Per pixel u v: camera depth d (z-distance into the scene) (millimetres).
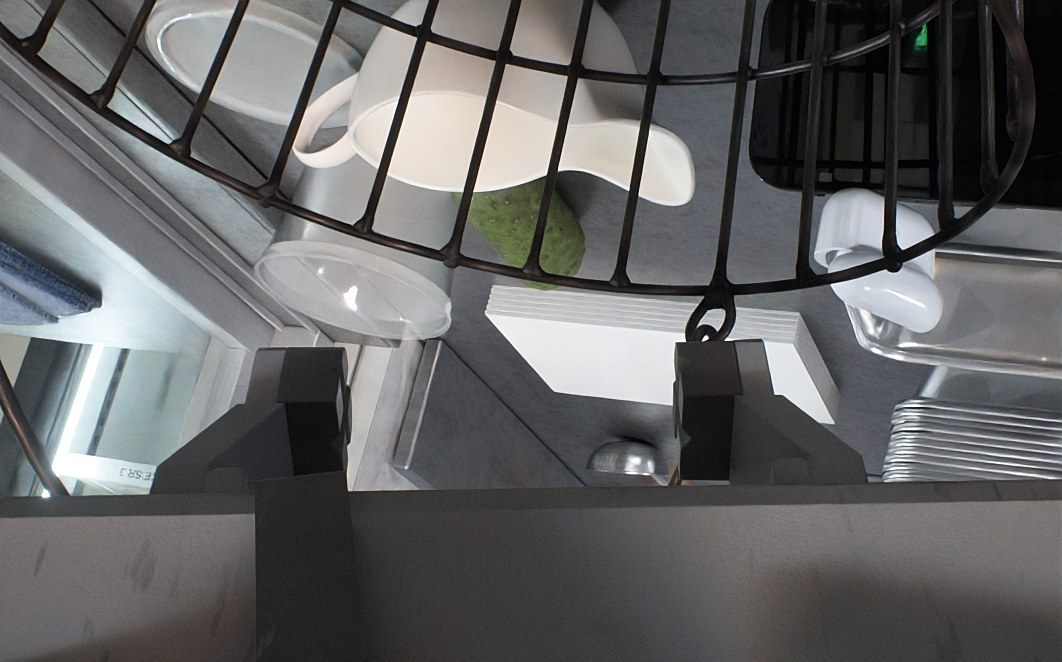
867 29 682
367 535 232
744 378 273
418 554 229
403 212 1031
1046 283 893
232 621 219
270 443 270
